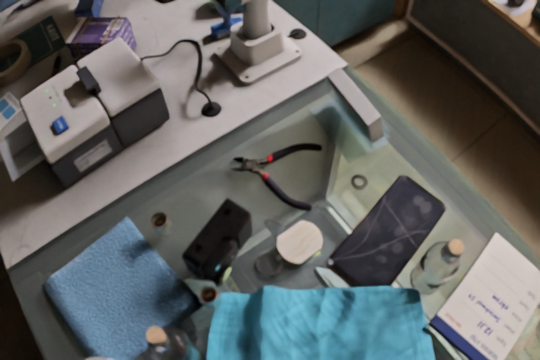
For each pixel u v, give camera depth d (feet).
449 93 6.002
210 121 1.896
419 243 1.550
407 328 1.414
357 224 1.601
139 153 1.822
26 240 1.620
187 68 2.066
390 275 1.492
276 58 2.026
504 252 1.512
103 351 1.365
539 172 5.281
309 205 1.651
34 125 1.593
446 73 6.210
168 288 1.505
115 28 1.963
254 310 1.430
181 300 1.482
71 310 1.438
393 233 1.574
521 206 5.031
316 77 2.013
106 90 1.666
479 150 5.485
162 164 1.791
